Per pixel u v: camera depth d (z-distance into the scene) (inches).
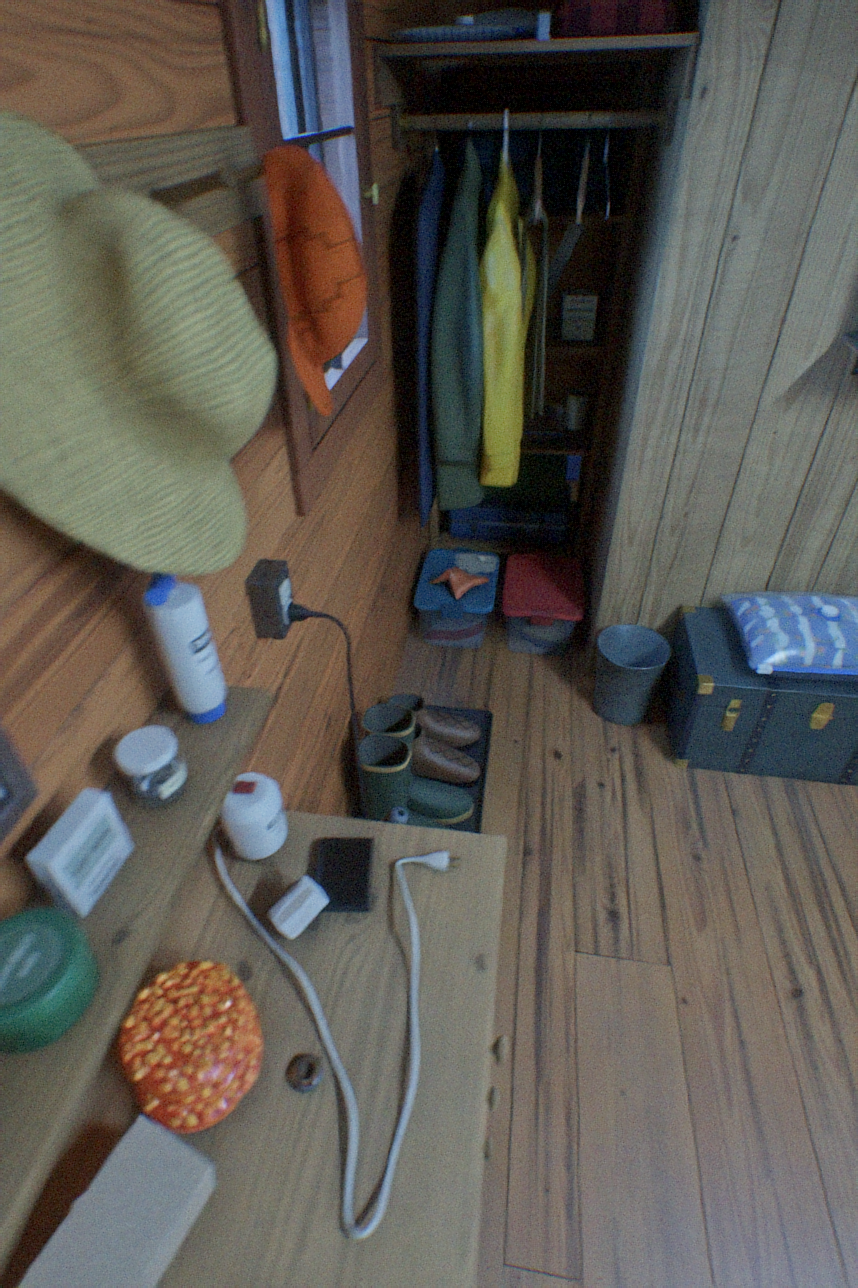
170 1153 25.83
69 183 22.17
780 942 68.74
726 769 85.34
